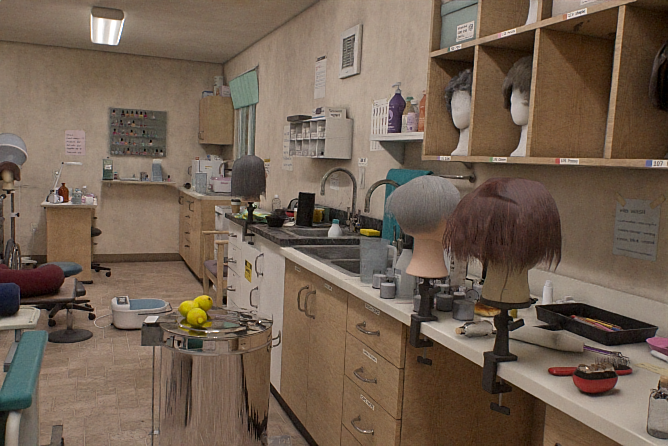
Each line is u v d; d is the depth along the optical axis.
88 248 5.663
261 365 2.333
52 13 4.846
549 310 1.745
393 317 1.859
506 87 1.861
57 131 6.489
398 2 3.027
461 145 2.132
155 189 6.949
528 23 1.793
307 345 2.604
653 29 1.432
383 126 3.179
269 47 5.248
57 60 6.407
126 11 4.657
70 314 4.050
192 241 6.117
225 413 2.244
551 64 1.685
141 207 6.914
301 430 2.797
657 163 1.305
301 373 2.678
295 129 4.145
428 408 1.879
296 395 2.743
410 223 1.571
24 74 6.305
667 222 1.606
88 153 6.632
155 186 6.945
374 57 3.284
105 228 6.793
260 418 2.362
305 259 2.574
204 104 6.650
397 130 2.883
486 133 1.973
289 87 4.709
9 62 6.240
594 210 1.840
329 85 3.910
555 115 1.712
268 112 5.273
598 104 1.767
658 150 1.486
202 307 2.461
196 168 6.669
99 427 2.765
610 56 1.763
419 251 1.616
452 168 2.568
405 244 1.903
